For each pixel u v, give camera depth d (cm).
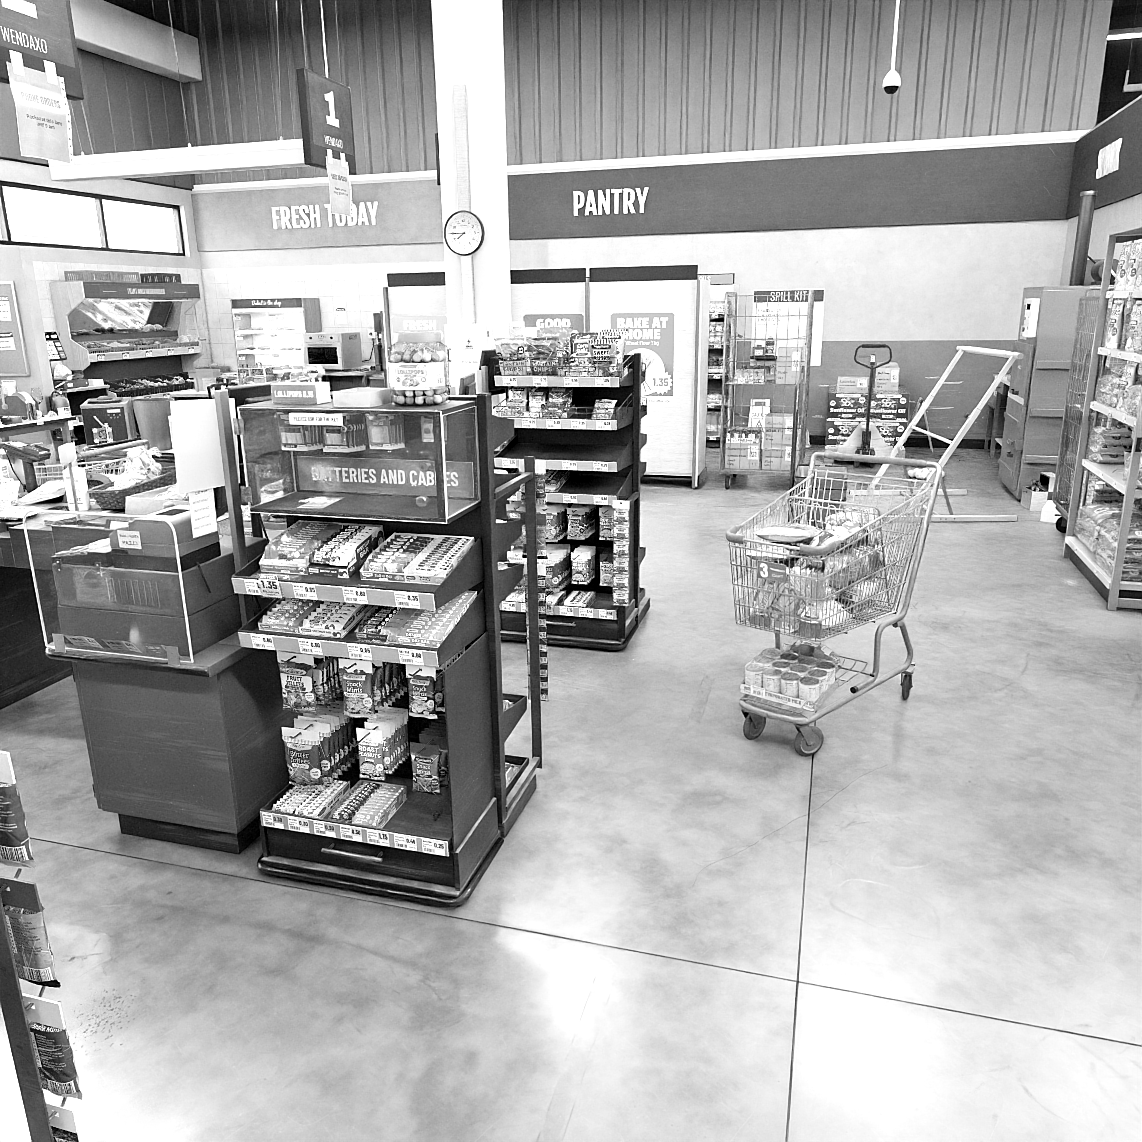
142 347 1106.9
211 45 1164.6
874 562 344.0
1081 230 725.5
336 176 497.5
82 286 1001.7
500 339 426.4
